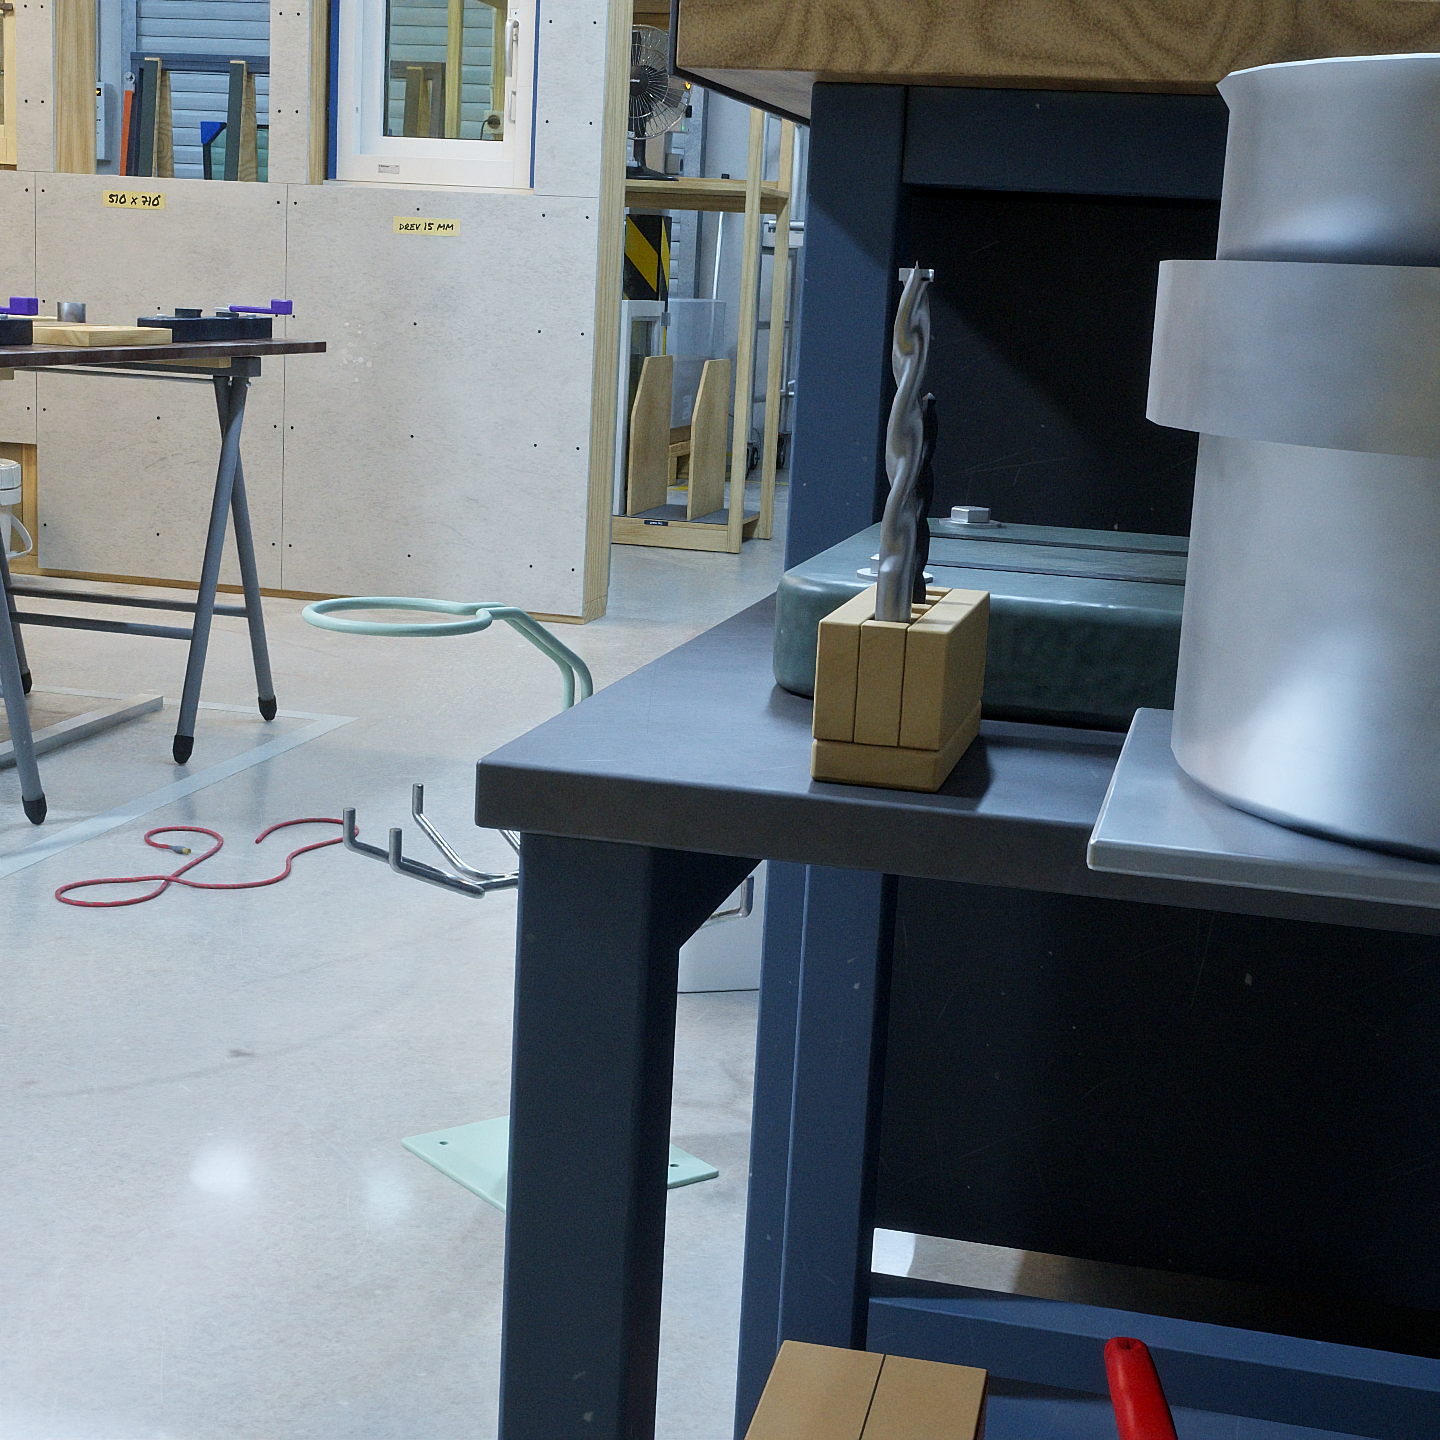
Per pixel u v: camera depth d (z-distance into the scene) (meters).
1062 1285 1.751
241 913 2.617
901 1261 1.779
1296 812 0.265
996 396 1.288
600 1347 0.660
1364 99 0.250
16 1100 2.014
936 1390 0.949
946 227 1.278
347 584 4.969
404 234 4.798
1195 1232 1.346
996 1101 1.361
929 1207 1.384
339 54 4.844
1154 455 1.273
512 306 4.769
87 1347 1.572
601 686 4.162
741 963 2.422
